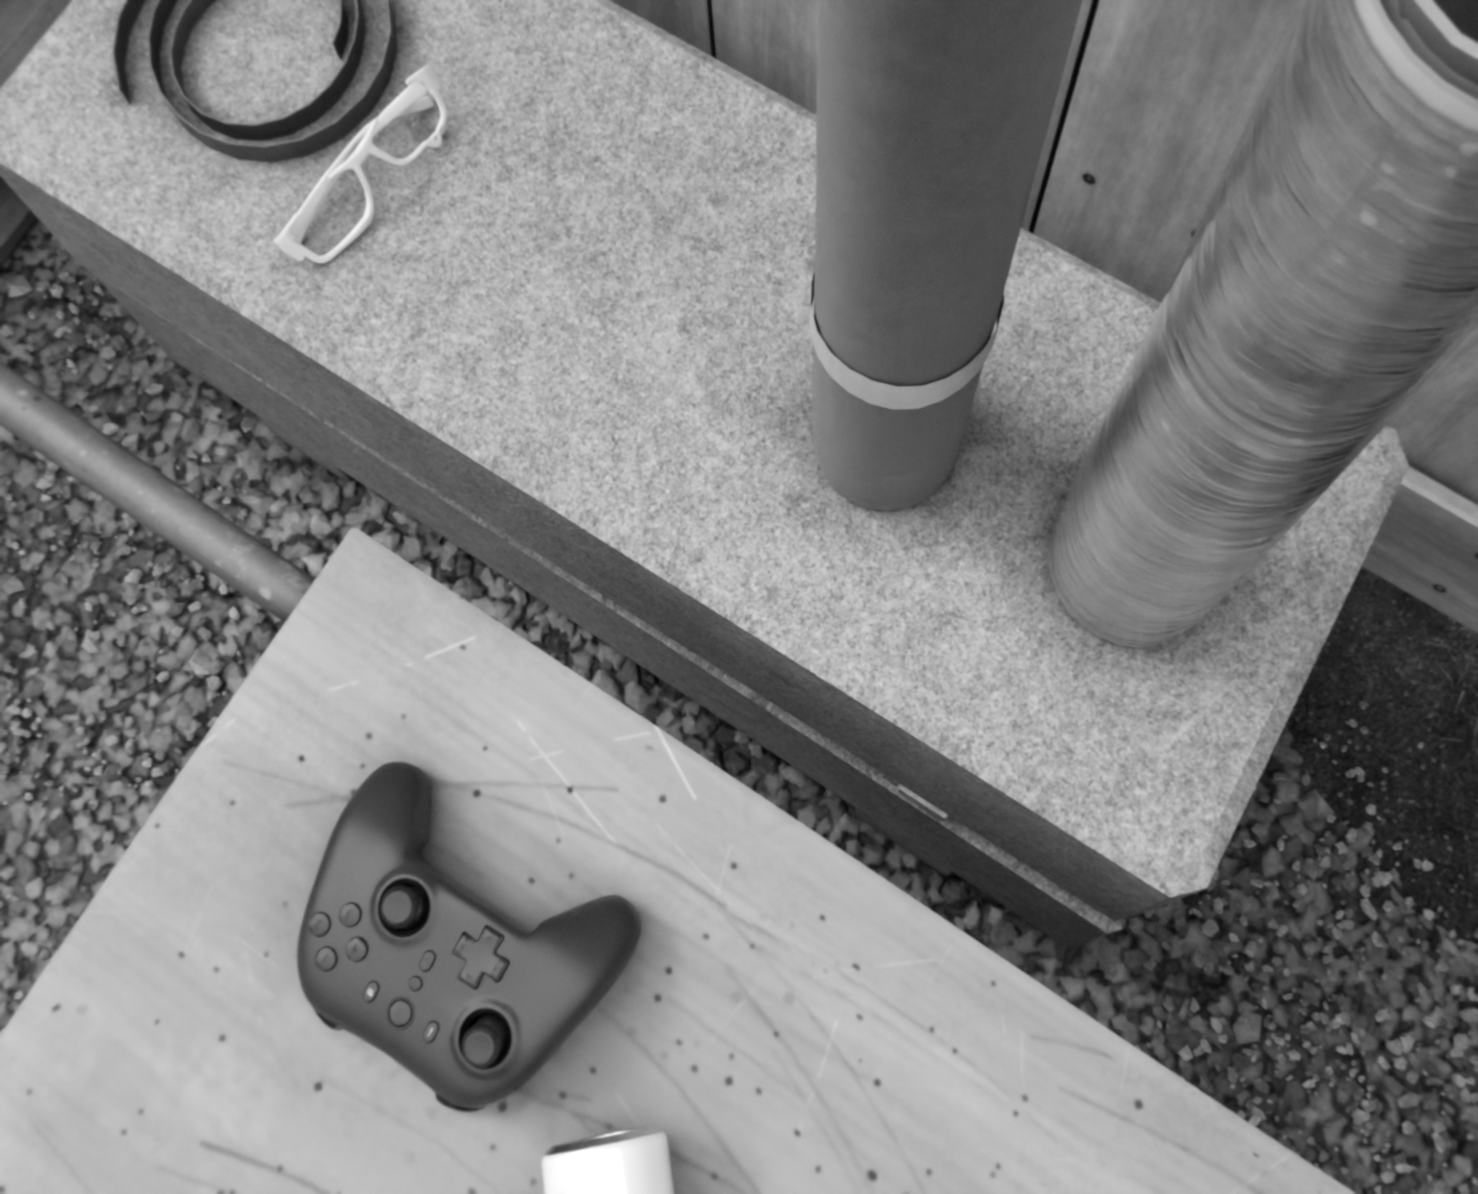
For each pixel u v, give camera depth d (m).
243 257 0.877
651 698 1.157
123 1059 0.680
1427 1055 1.067
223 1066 0.678
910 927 0.688
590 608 1.037
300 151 0.891
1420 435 0.968
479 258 0.873
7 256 1.287
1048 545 0.813
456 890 0.656
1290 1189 0.652
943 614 0.803
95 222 0.895
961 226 0.542
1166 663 0.792
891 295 0.591
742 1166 0.660
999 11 0.430
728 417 0.840
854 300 0.610
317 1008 0.659
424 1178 0.662
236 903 0.699
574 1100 0.670
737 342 0.853
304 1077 0.676
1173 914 1.100
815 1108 0.667
